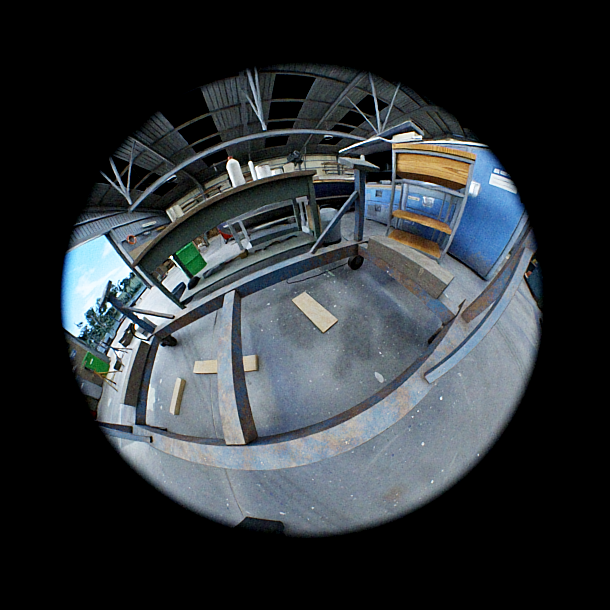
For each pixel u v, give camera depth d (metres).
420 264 0.362
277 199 0.650
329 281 0.914
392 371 0.418
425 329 0.487
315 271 1.038
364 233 1.512
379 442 0.224
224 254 2.180
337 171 7.157
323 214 1.042
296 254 1.343
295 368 0.536
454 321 0.245
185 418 0.330
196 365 0.566
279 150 4.475
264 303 0.887
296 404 0.417
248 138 1.065
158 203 3.206
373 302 0.702
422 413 0.235
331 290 0.845
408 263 0.418
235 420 0.215
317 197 2.060
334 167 6.730
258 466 0.115
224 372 0.325
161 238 0.429
